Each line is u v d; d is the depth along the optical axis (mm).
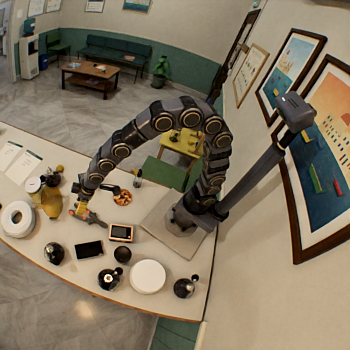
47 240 644
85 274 622
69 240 681
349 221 246
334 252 263
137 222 828
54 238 661
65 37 3095
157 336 1012
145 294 646
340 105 330
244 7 2121
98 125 2440
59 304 1105
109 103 2819
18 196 697
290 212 446
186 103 349
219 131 393
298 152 503
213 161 478
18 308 909
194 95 3837
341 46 292
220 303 603
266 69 956
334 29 301
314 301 248
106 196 858
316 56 442
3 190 677
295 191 469
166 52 3217
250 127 993
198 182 642
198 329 623
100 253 681
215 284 716
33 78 2797
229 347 402
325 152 377
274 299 371
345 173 292
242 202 803
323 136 395
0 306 818
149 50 3155
